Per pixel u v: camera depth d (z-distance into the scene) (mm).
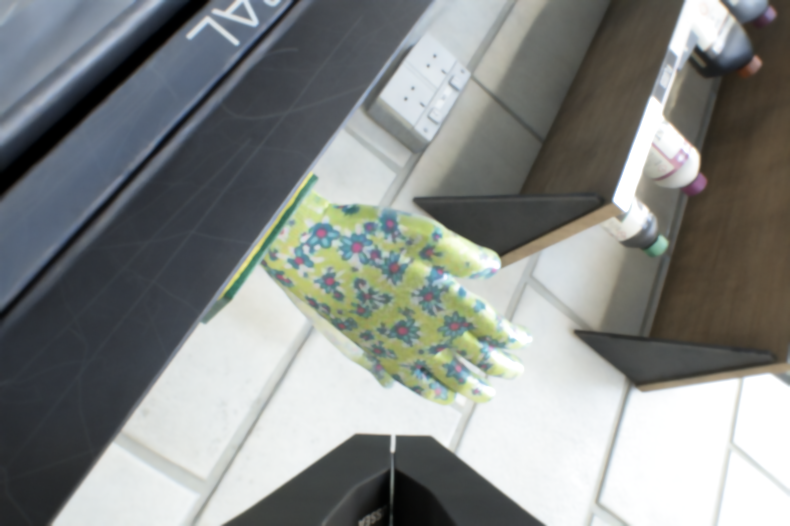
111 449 559
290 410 649
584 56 1063
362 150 785
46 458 122
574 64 1051
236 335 642
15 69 129
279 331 667
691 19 821
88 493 541
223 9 175
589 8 1118
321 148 174
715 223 990
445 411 741
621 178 656
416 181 815
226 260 152
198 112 160
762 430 1031
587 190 711
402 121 787
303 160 170
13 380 123
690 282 949
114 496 550
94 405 129
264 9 182
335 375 684
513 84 961
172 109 160
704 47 1015
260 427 629
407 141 810
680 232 1052
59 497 122
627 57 883
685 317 908
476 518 105
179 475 583
